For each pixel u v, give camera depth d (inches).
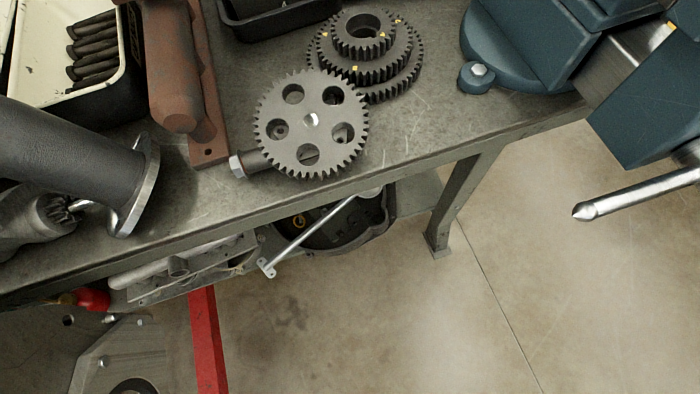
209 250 31.88
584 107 14.16
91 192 11.28
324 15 16.53
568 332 39.30
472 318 40.82
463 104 14.13
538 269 42.49
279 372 40.23
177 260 30.91
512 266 42.92
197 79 12.44
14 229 11.15
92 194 11.37
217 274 33.61
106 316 13.09
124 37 14.40
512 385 37.63
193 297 38.37
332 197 14.20
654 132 9.63
